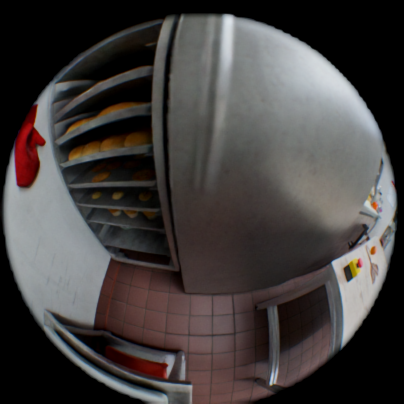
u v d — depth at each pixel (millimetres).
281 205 201
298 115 95
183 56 59
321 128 94
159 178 326
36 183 159
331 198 179
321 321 415
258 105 100
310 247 327
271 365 207
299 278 838
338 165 125
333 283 198
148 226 514
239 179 171
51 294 156
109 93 189
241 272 422
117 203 451
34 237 151
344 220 232
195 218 226
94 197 452
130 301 675
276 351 286
